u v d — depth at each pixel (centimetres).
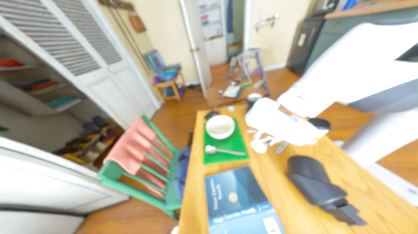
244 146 55.2
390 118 70.7
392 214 35.2
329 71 25.4
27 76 144.6
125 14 207.5
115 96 163.5
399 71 26.9
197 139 65.4
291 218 35.7
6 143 68.3
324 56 26.8
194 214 40.2
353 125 136.1
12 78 139.5
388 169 104.5
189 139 143.1
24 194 88.3
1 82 117.1
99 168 161.3
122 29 187.3
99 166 164.0
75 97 151.3
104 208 121.8
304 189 34.2
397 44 22.2
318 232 33.5
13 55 132.2
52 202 100.1
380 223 34.2
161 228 99.2
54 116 167.1
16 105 132.1
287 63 281.0
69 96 158.6
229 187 42.7
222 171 48.9
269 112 32.7
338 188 32.0
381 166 106.2
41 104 130.4
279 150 50.0
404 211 35.5
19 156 70.5
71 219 112.2
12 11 108.3
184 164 76.3
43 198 94.8
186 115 214.6
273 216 34.0
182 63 287.6
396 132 72.0
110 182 46.6
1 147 68.8
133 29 218.4
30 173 77.8
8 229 90.7
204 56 247.1
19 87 125.8
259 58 182.1
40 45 114.3
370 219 34.6
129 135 59.1
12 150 70.6
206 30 380.1
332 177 41.4
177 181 69.0
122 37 190.4
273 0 219.3
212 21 349.3
